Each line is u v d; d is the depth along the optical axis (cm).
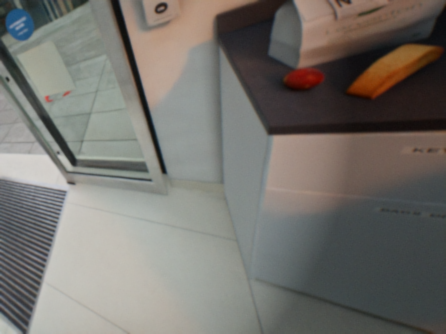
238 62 43.4
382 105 25.8
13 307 107.3
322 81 31.7
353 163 29.5
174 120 80.2
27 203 156.7
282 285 62.3
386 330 54.1
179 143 87.2
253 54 42.9
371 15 28.3
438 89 24.2
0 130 288.1
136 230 103.2
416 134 24.3
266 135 34.1
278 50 38.5
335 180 32.4
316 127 28.4
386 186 29.8
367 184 30.7
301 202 38.2
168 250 90.6
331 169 31.5
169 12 52.6
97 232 112.8
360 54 31.6
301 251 47.7
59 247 118.1
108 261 99.8
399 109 24.7
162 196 108.5
